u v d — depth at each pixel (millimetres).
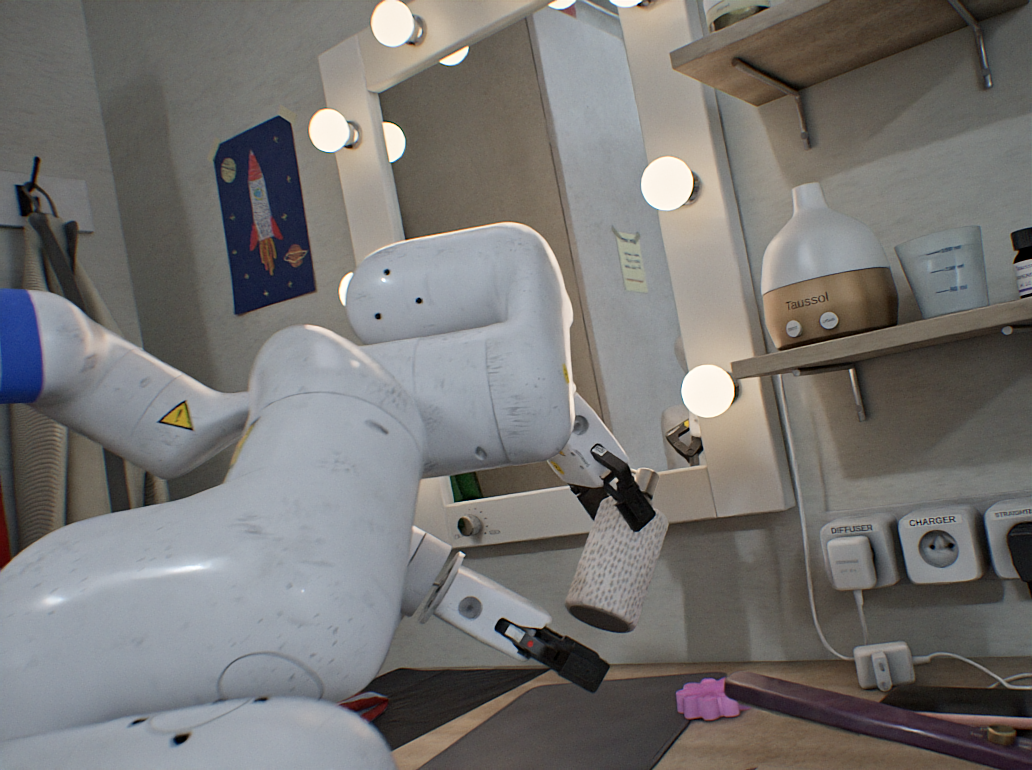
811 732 872
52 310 691
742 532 1153
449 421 520
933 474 1021
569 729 1009
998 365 975
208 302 1710
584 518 1239
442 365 524
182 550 354
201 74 1667
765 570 1141
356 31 1447
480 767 940
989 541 947
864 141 1033
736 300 1093
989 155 964
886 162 1021
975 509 986
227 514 364
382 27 1275
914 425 1028
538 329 535
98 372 737
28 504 1553
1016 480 975
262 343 1634
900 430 1037
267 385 449
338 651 348
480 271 602
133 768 278
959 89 974
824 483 1090
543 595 1334
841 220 903
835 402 1075
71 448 1571
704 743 896
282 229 1579
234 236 1651
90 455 1580
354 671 355
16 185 1674
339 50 1420
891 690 949
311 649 344
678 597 1212
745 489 1106
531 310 546
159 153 1756
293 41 1528
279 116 1560
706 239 1108
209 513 366
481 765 945
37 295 696
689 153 1111
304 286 1557
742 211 1119
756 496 1099
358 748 293
